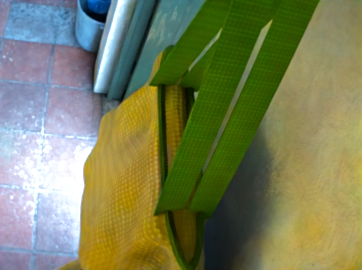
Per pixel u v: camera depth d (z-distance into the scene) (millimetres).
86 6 2535
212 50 376
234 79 294
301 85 400
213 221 569
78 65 2394
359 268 289
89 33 2335
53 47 2410
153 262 411
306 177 376
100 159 544
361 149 308
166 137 423
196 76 432
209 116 314
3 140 2033
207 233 583
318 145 364
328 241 332
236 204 509
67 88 2295
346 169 323
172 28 1853
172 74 429
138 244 392
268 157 448
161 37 1899
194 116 312
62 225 1916
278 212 415
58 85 2291
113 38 1999
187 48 375
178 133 424
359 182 306
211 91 299
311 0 259
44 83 2269
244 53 281
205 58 392
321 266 335
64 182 2024
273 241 416
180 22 1839
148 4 1795
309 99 385
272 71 294
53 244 1857
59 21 2519
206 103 305
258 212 454
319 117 367
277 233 411
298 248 373
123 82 2233
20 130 2092
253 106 313
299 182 386
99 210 475
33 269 1772
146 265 415
